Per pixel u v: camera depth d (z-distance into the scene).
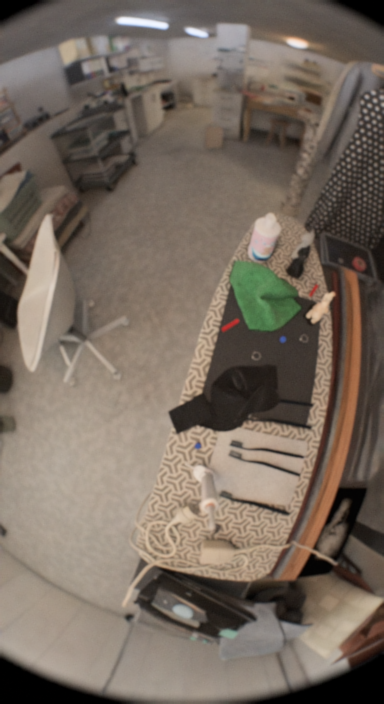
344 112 0.414
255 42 1.387
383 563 0.456
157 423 1.282
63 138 1.459
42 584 0.732
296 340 0.525
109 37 0.745
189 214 1.831
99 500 1.120
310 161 0.989
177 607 0.256
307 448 0.441
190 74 2.603
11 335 1.538
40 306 1.007
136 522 0.405
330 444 0.516
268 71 2.096
